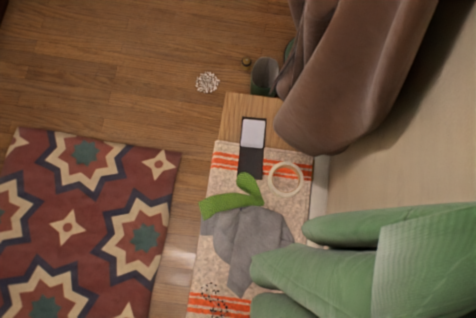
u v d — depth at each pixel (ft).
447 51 1.760
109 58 5.851
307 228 1.348
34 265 4.996
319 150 2.830
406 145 2.059
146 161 5.406
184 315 4.918
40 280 4.952
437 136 1.733
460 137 1.544
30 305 4.871
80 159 5.383
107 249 5.073
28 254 5.027
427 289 0.529
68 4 6.072
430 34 1.969
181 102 5.699
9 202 5.194
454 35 1.719
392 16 1.791
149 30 6.002
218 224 3.605
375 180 2.473
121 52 5.884
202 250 3.635
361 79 2.171
